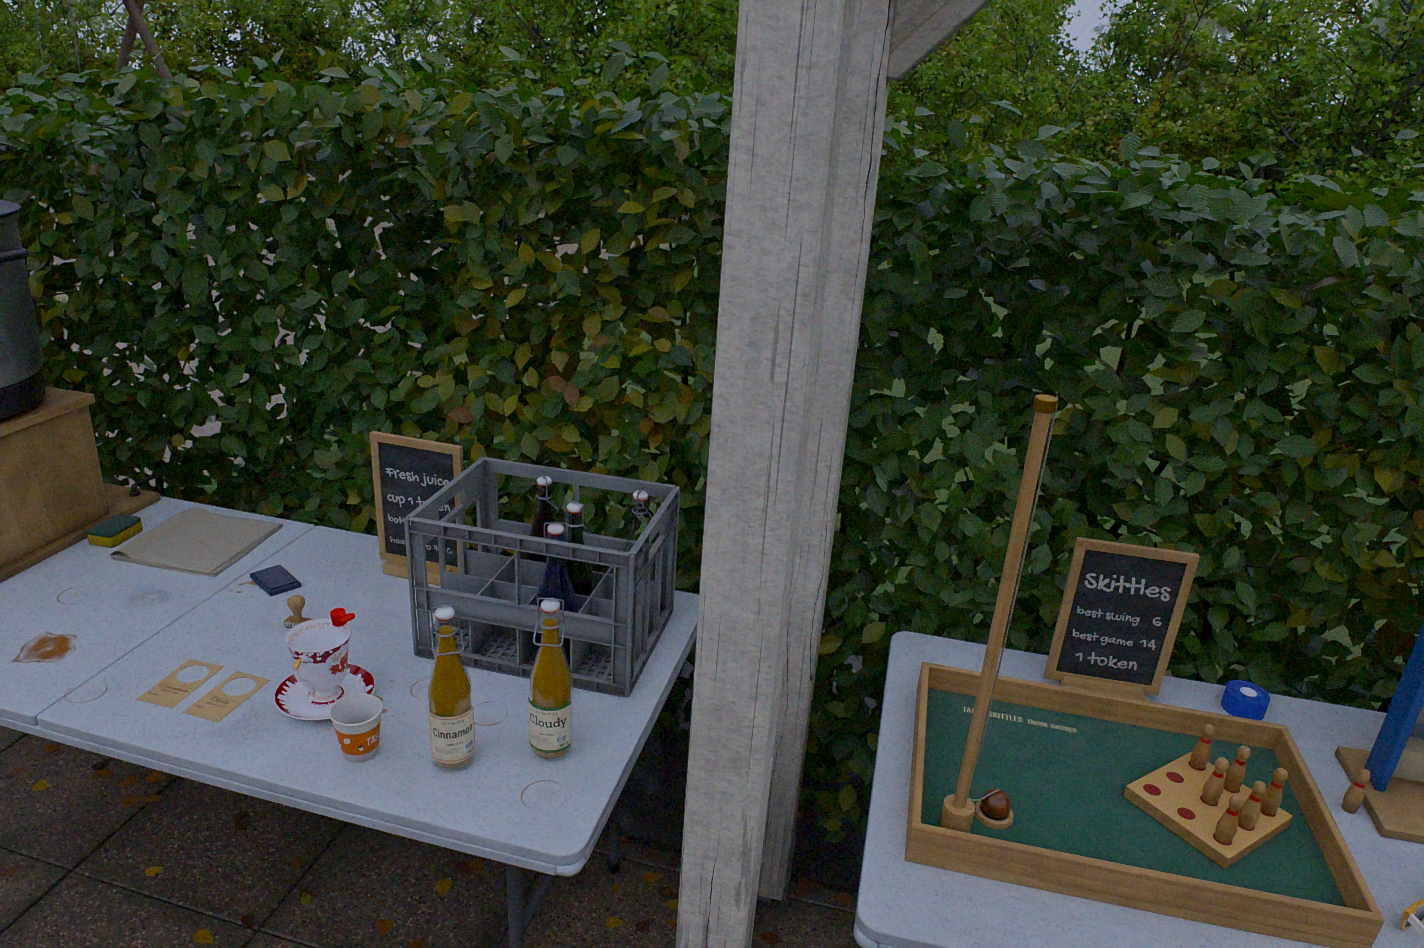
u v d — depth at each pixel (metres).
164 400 2.288
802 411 0.965
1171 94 14.585
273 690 1.540
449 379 2.017
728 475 1.007
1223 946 1.164
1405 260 1.507
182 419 2.276
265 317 2.050
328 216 2.004
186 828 2.207
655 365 2.103
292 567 1.921
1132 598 1.606
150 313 2.328
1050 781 1.420
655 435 1.927
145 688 1.519
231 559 1.924
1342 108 12.115
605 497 2.063
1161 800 1.359
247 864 2.121
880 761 1.471
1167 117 13.652
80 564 1.874
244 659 1.614
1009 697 1.602
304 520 2.256
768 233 0.905
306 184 1.905
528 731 1.488
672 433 1.992
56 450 1.893
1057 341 1.933
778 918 2.083
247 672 1.580
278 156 1.881
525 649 1.634
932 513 1.841
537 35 13.723
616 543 1.815
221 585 1.837
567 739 1.419
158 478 2.206
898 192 1.975
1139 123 12.614
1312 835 1.333
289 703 1.496
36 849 2.105
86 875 2.057
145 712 1.463
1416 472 1.624
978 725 1.243
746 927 1.243
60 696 1.483
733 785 1.156
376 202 2.106
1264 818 1.331
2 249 1.703
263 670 1.589
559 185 1.801
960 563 1.860
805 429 1.018
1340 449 1.778
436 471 1.841
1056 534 2.018
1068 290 1.970
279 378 2.292
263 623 1.722
